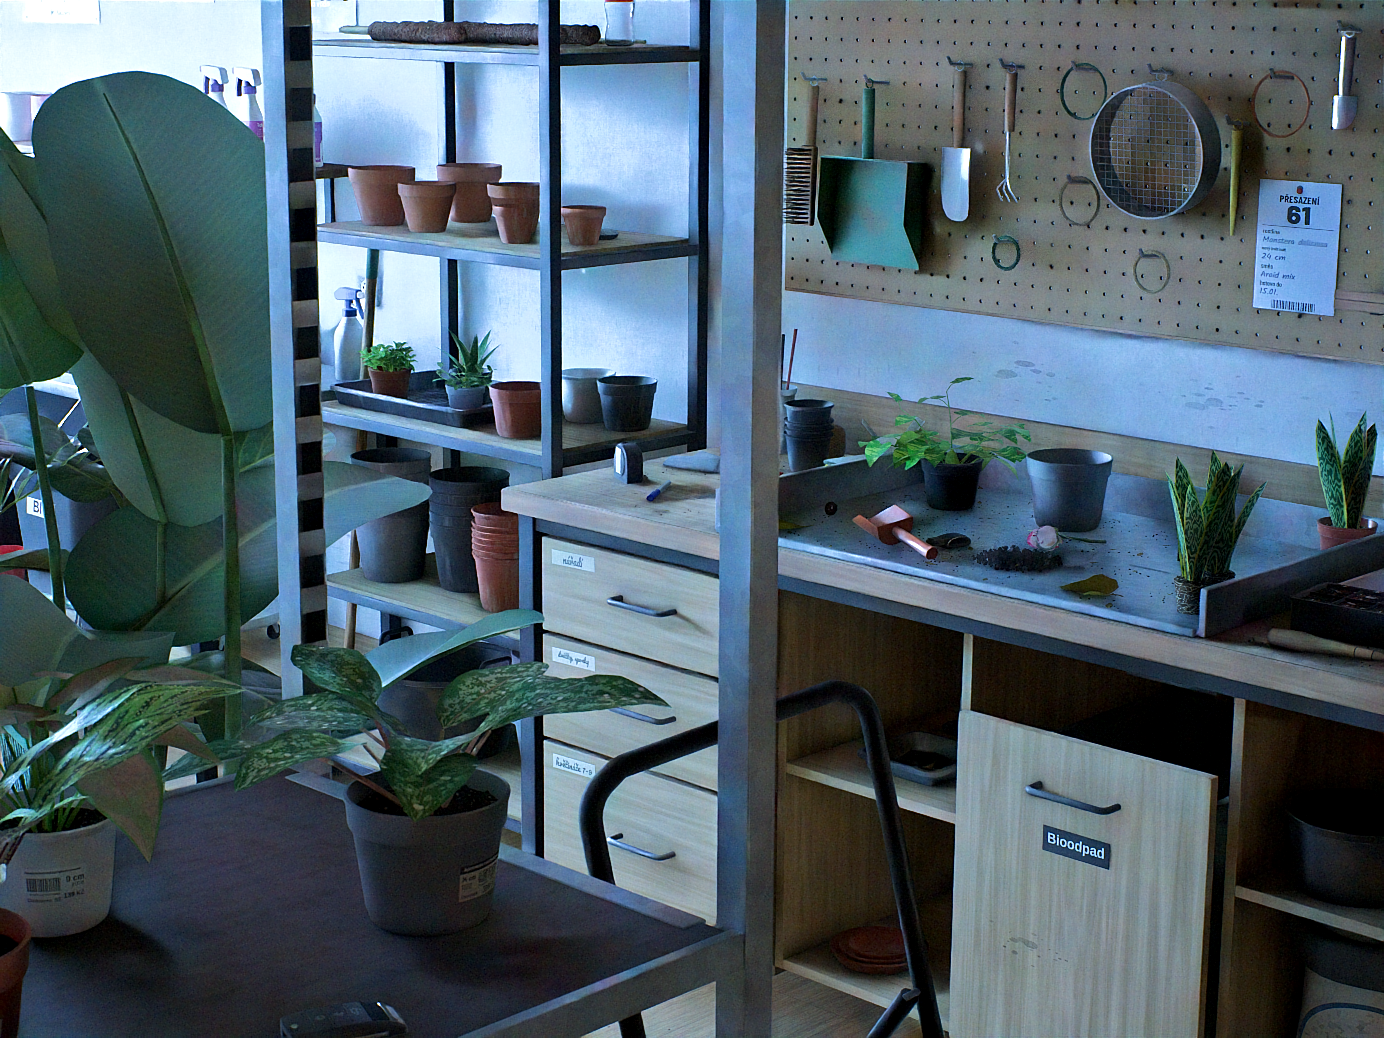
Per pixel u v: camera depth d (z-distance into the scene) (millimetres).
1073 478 3991
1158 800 3509
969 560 3835
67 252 2377
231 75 5933
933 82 4414
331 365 5830
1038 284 4319
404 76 5481
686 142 4902
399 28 4871
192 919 1809
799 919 4165
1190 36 4029
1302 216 3932
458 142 5387
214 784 2105
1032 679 3886
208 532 2832
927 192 4461
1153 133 4107
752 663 1748
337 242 5032
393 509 2921
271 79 2032
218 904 1839
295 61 2025
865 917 4298
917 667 4294
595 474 4491
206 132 2223
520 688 1808
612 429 4911
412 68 5457
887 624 4213
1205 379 4139
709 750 4143
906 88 4459
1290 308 3973
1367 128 3832
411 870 1756
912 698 4298
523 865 1918
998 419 4424
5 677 2563
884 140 4513
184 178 2270
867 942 4191
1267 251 3987
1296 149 3925
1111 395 4278
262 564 2750
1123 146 4152
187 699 1637
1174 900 3516
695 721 4156
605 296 5134
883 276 4564
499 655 5451
